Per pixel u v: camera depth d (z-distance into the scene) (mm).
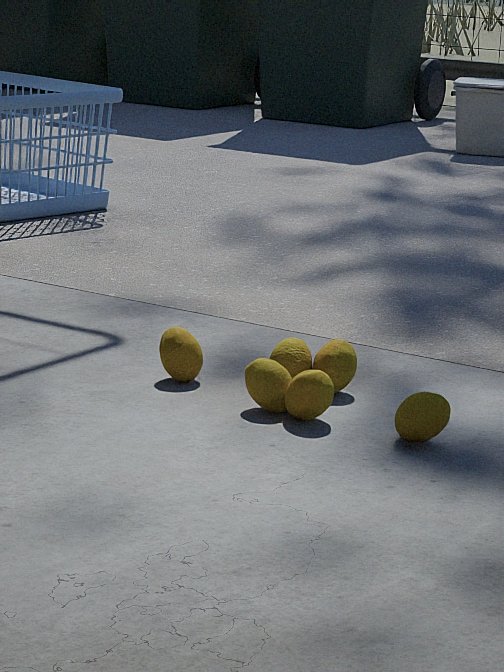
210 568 1667
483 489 1933
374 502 1875
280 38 5290
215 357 2461
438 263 3212
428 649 1501
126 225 3471
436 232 3533
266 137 4941
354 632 1531
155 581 1629
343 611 1576
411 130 5247
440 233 3523
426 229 3563
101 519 1788
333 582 1644
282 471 1967
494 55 8669
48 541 1720
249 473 1955
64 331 2577
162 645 1487
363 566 1688
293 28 5257
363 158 4587
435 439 2112
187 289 2903
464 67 5598
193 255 3194
